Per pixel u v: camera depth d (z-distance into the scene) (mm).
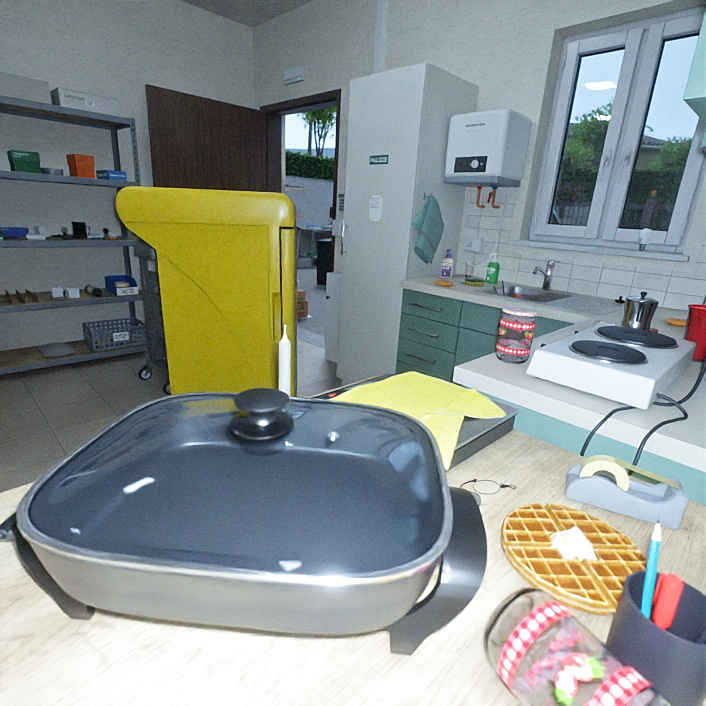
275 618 348
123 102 3403
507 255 2594
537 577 503
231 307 1884
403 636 411
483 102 2541
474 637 444
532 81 2329
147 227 1744
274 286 1862
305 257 10135
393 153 2437
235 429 441
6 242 2783
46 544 336
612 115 2176
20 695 368
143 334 3563
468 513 475
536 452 810
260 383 2010
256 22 3822
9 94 2651
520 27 2325
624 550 553
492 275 2494
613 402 909
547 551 549
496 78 2463
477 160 2319
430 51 2725
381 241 2615
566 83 2297
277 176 4345
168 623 439
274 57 3801
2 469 2036
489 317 2120
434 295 2331
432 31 2692
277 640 429
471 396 882
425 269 2641
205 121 3680
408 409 831
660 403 900
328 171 10872
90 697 370
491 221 2628
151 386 3043
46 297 3175
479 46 2500
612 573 514
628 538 575
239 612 347
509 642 371
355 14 3091
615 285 2212
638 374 859
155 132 3448
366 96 2502
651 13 1987
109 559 325
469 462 764
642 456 808
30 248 3235
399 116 2364
